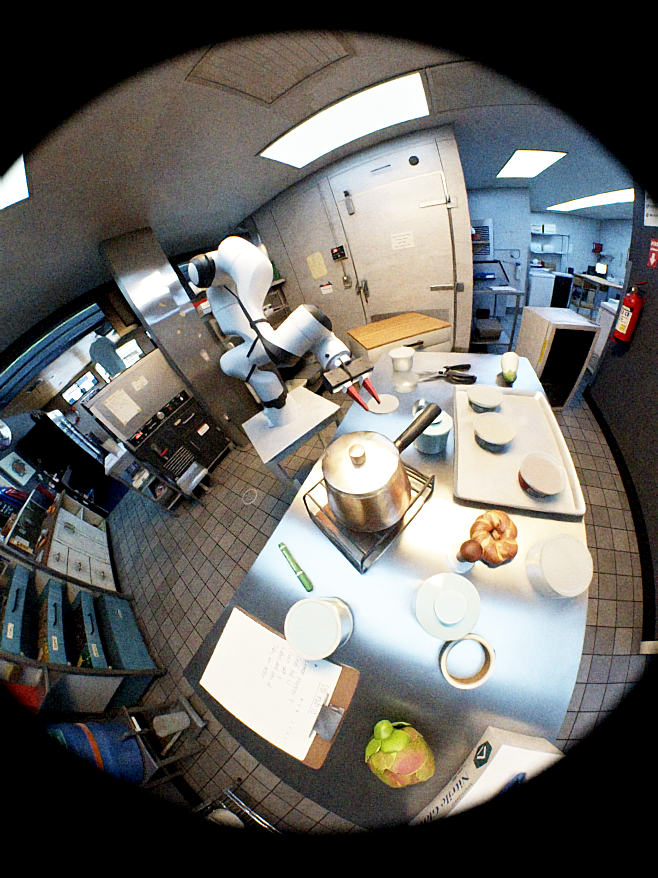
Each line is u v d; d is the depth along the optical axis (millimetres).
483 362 694
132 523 1930
